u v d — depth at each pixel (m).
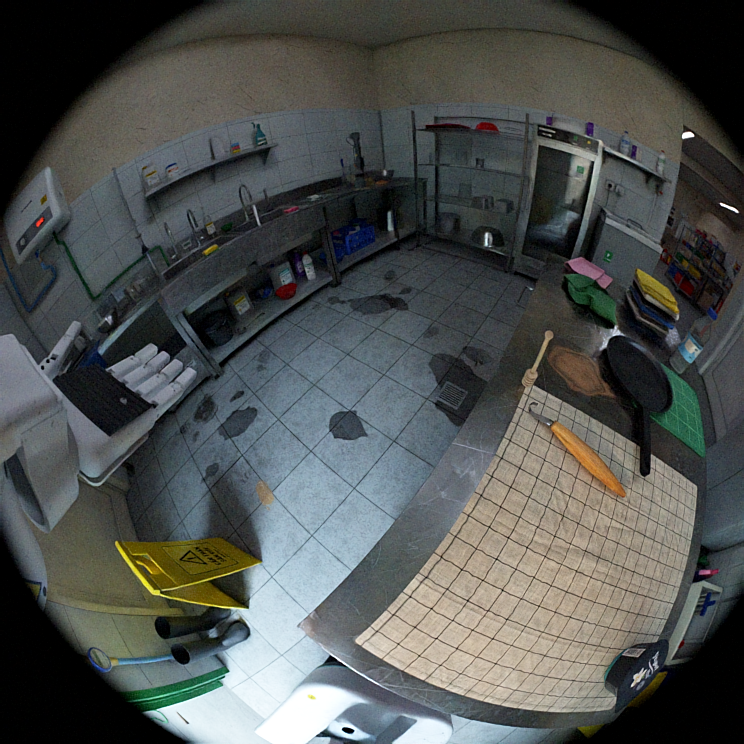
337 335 1.674
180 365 0.196
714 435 0.674
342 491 1.008
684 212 1.849
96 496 0.586
